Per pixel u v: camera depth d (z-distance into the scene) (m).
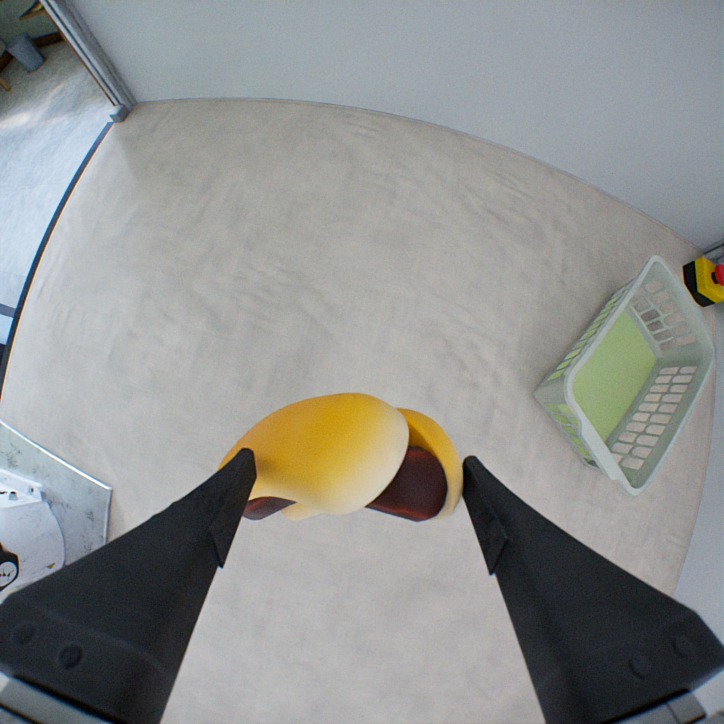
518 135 0.425
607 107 0.302
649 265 0.318
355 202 0.436
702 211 0.370
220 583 0.364
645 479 0.285
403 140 0.454
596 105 0.308
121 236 0.427
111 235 0.427
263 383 0.401
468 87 0.367
